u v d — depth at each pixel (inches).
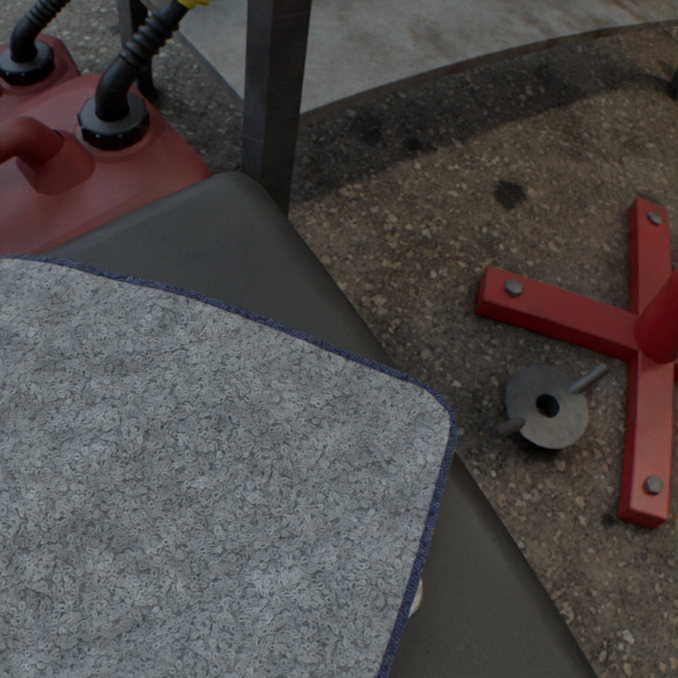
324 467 13.47
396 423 13.78
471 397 31.48
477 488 13.86
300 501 13.28
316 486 13.36
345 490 13.33
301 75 24.01
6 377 13.86
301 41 22.52
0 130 22.01
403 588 12.53
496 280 31.80
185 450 13.40
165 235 15.17
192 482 13.31
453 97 36.59
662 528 29.82
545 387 30.33
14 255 15.14
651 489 28.73
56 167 23.85
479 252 33.60
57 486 13.22
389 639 12.37
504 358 32.02
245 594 12.79
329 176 34.80
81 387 13.79
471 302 32.81
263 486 13.32
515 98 36.74
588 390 31.62
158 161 24.69
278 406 13.60
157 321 14.07
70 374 13.87
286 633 12.48
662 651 28.34
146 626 12.72
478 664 12.72
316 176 34.79
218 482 13.32
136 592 12.92
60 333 14.15
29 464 13.32
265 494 13.29
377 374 14.08
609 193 34.92
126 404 13.65
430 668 12.72
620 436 31.00
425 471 13.50
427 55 27.22
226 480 13.32
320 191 34.53
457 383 31.66
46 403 13.72
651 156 35.90
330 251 33.53
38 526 13.05
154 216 15.34
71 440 13.50
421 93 36.61
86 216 24.04
